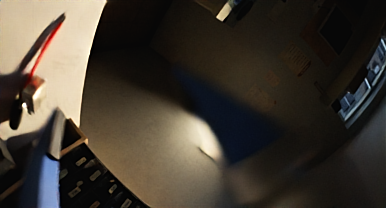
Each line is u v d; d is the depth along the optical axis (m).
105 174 0.331
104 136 0.714
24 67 0.161
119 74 1.115
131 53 1.430
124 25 1.269
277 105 1.400
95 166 0.337
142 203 0.332
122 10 1.103
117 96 0.954
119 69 1.157
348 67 0.866
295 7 0.992
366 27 0.631
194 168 0.884
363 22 0.635
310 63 1.114
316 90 1.163
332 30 0.785
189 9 1.420
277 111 1.419
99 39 1.134
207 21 1.400
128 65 1.262
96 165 0.337
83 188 0.329
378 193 0.333
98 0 0.215
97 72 0.994
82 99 0.776
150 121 0.967
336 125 1.137
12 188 0.145
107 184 0.361
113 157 0.666
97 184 0.316
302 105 1.278
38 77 0.192
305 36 1.040
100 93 0.887
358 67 0.715
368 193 0.449
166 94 1.265
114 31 1.220
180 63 1.686
